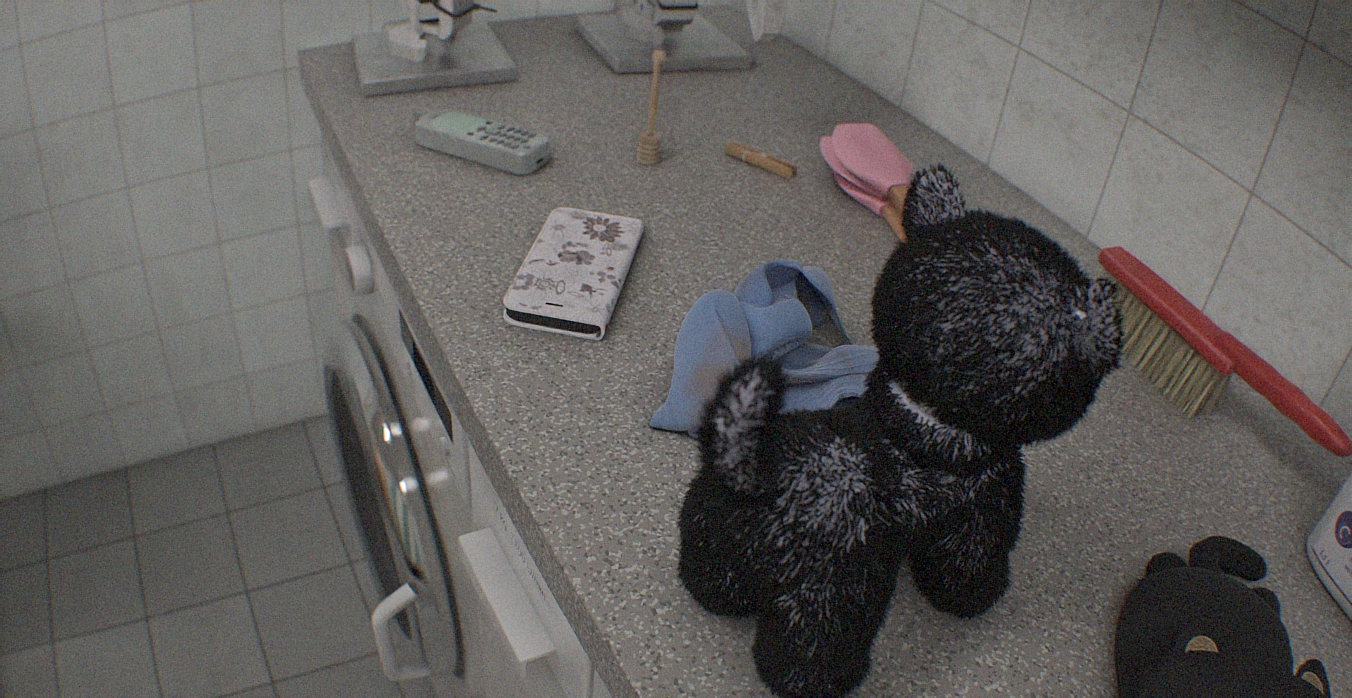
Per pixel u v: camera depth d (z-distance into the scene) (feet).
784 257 2.501
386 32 3.438
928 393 1.327
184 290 4.977
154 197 4.540
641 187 2.715
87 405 5.008
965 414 1.312
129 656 4.350
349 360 3.228
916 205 1.401
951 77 3.211
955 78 3.195
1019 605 1.651
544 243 2.322
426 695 4.557
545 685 2.262
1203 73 2.290
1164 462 2.019
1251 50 2.120
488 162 2.712
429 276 2.254
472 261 2.324
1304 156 2.065
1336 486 2.015
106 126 4.138
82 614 4.478
